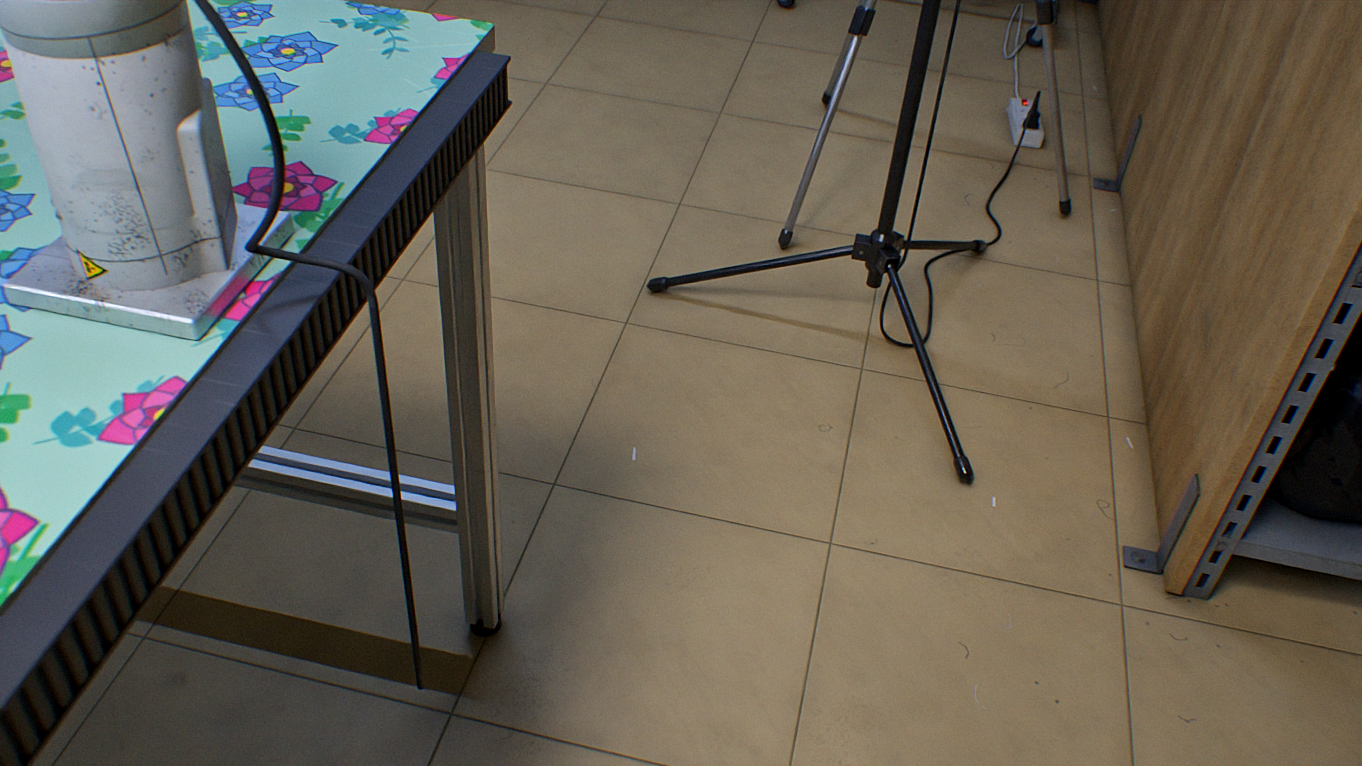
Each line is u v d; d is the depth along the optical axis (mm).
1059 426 1877
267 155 825
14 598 526
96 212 638
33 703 506
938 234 2289
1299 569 1674
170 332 664
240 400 636
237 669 1424
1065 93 2815
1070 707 1467
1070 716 1457
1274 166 1503
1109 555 1670
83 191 631
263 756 1338
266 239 721
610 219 2248
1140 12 2594
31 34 575
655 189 2343
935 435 1840
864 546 1651
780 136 2547
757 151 2489
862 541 1658
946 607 1577
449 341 1190
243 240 718
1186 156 1957
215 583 1521
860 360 1971
